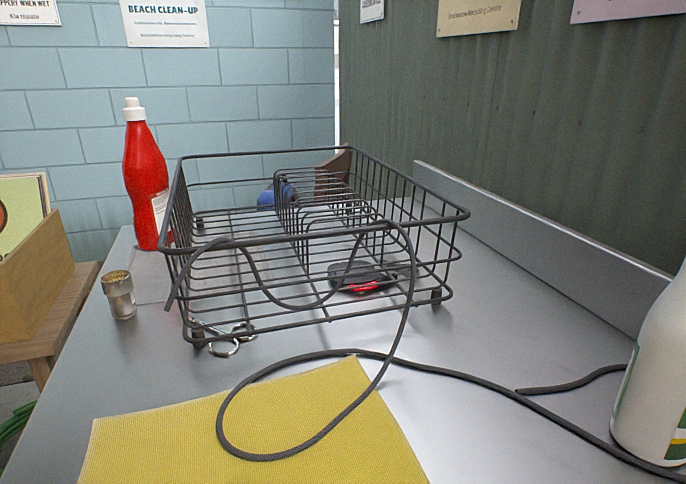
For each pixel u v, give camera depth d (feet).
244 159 8.638
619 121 2.767
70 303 3.768
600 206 2.985
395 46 5.802
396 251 1.972
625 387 1.027
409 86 5.552
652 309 0.973
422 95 5.327
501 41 3.800
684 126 2.439
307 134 8.818
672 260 2.582
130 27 7.195
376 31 6.358
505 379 1.290
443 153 4.954
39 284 3.540
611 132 2.862
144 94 7.660
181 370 1.334
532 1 3.419
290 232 2.090
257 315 1.620
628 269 1.450
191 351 1.421
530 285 1.825
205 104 8.022
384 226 1.355
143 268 1.984
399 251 1.975
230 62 7.867
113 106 7.590
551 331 1.516
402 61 5.655
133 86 7.560
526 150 3.693
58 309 3.677
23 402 5.026
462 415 1.160
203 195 8.678
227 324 1.565
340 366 1.341
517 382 1.278
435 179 2.654
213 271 1.952
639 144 2.709
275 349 1.428
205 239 2.303
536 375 1.305
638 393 0.984
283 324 1.564
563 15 3.106
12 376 5.442
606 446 1.049
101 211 8.221
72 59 7.145
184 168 8.363
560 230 1.722
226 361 1.373
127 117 1.957
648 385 0.958
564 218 3.312
